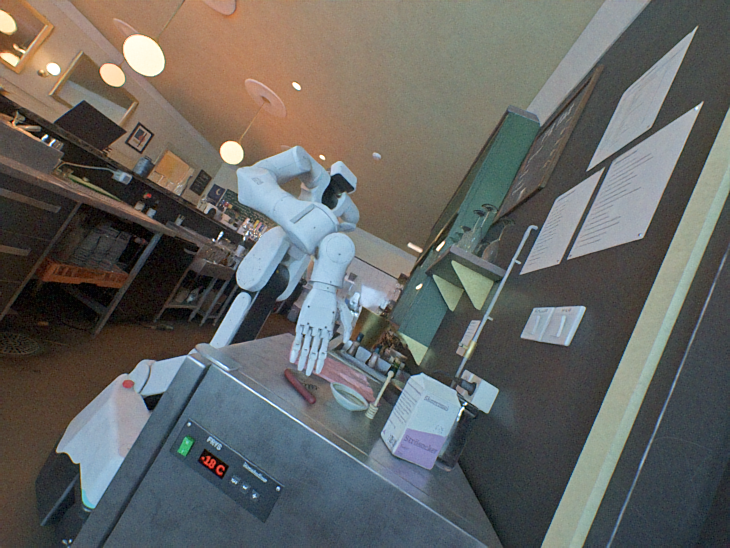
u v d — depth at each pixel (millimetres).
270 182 770
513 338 779
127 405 1090
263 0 2258
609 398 396
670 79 691
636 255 510
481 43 1714
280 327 5615
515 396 637
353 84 2609
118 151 5628
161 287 2668
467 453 705
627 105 837
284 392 538
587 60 1428
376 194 4737
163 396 499
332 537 433
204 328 3417
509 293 962
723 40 583
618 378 399
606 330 488
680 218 461
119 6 3459
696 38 679
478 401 715
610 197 678
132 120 5602
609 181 718
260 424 471
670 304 391
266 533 443
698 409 340
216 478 460
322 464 452
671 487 330
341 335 1688
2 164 1188
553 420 498
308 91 3066
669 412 343
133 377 1230
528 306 791
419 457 537
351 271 7389
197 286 3554
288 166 975
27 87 4146
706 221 404
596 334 505
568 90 1582
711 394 342
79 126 2007
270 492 448
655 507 328
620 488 344
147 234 2315
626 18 1209
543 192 1156
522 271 945
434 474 546
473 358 970
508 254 1176
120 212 1773
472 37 1710
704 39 647
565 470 427
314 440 459
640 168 625
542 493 444
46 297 2253
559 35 1482
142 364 1233
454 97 2171
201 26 2984
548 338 613
